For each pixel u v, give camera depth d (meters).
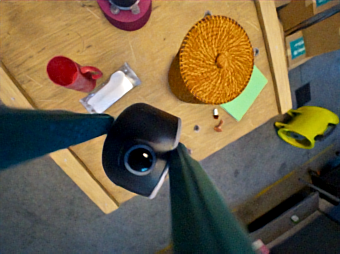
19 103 0.328
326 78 1.435
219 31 0.213
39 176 1.099
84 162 0.422
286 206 1.947
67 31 0.323
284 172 1.710
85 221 1.310
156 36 0.367
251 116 0.501
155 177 0.074
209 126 0.476
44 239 1.276
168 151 0.074
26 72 0.328
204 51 0.217
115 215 1.359
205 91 0.237
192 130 0.467
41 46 0.320
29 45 0.314
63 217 1.250
